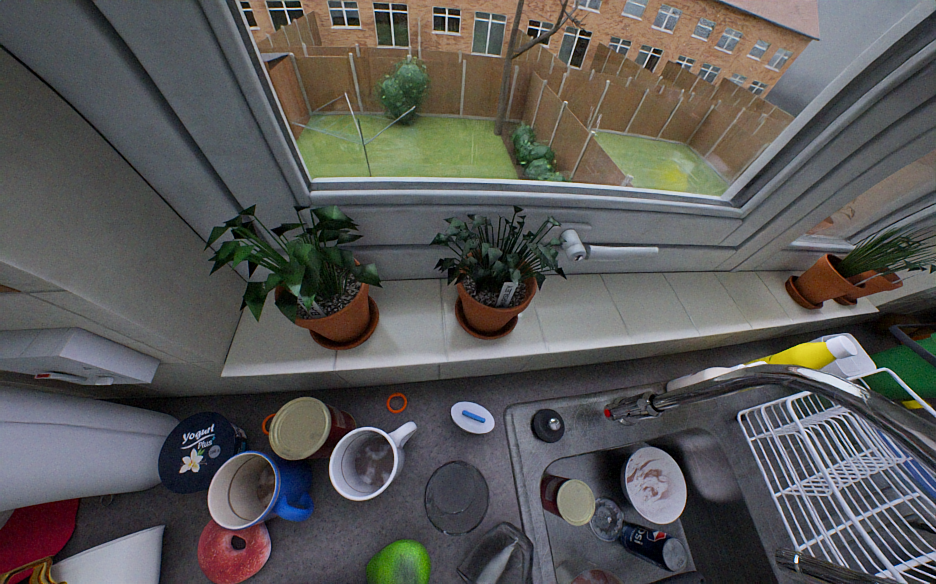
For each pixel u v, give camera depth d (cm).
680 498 46.3
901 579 23.3
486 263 24.1
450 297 36.4
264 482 32.6
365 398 41.0
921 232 42.0
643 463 53.5
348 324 26.4
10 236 11.5
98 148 15.5
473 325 32.4
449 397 42.5
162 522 28.6
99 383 20.1
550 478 48.5
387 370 36.3
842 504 27.2
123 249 17.6
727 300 42.4
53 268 13.2
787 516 36.2
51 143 13.0
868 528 35.7
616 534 46.8
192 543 28.0
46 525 26.1
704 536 43.1
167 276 21.5
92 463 22.3
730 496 39.6
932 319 71.3
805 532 34.8
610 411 37.7
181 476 27.5
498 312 25.5
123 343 20.8
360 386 42.5
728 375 25.7
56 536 25.5
